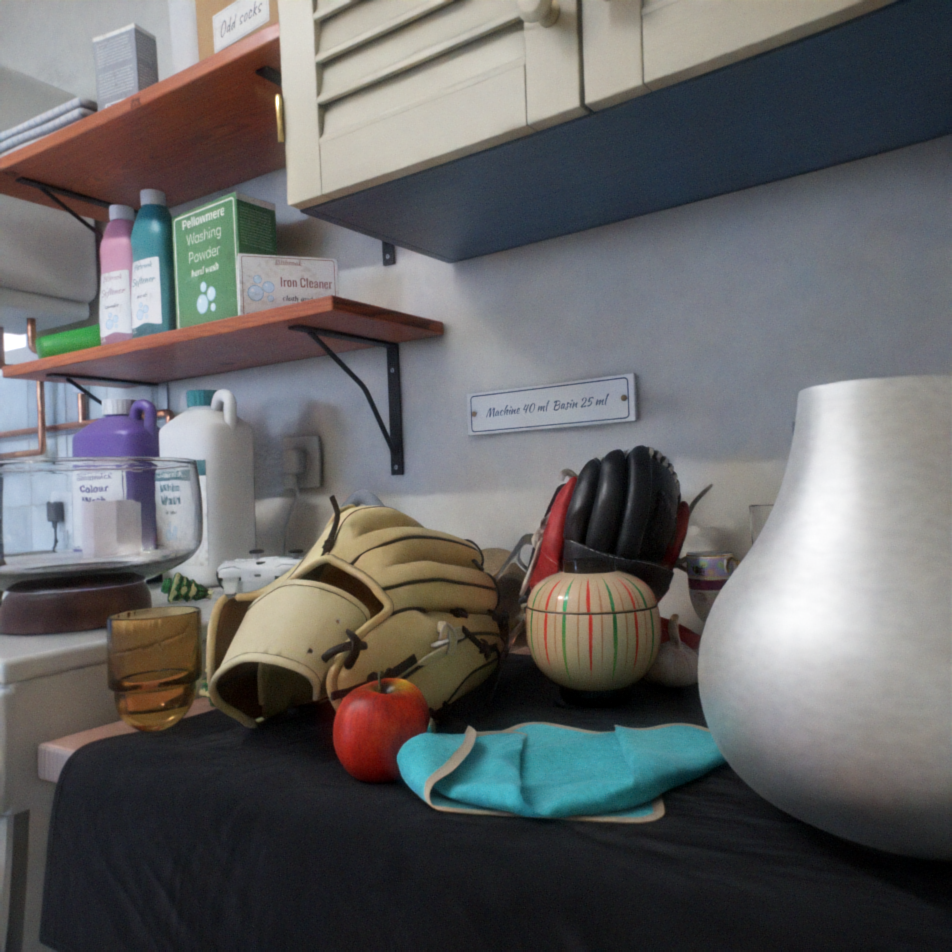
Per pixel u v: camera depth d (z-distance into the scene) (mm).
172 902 568
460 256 1176
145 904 584
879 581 405
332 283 1207
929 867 427
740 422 969
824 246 920
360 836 494
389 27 872
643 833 467
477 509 1185
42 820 730
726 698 443
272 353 1323
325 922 490
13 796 712
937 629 384
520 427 1132
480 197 947
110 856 612
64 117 1325
